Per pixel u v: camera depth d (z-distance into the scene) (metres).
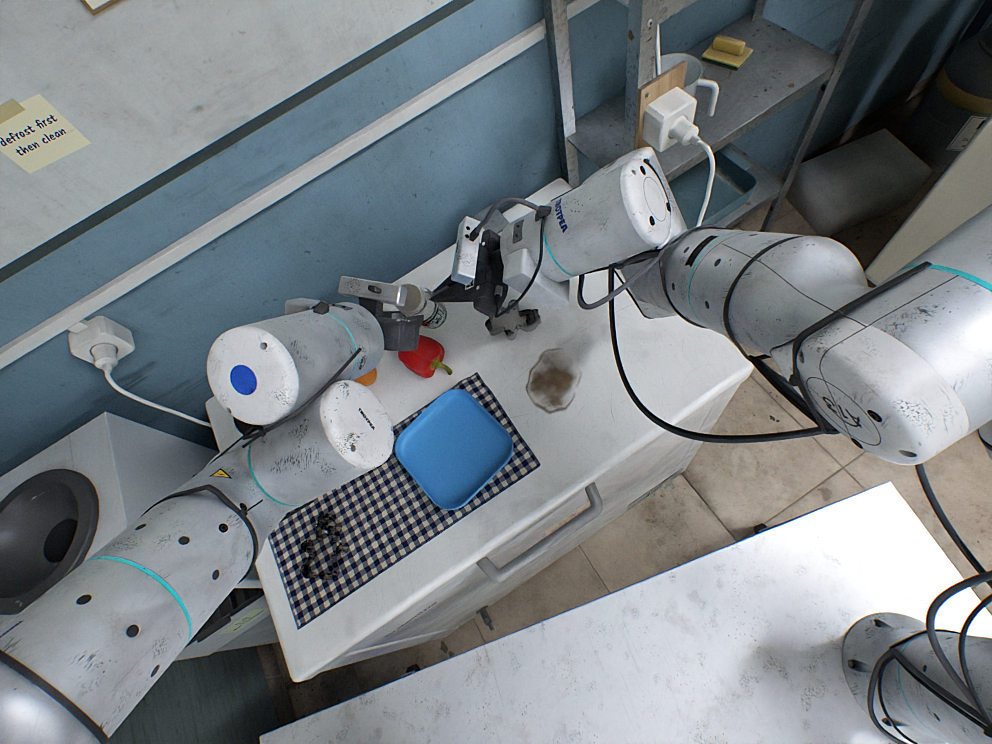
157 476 0.944
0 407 0.915
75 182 0.714
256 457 0.511
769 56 1.091
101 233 0.784
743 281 0.406
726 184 1.401
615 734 0.750
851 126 1.918
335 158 0.880
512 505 0.818
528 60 0.956
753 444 1.588
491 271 0.680
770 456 1.562
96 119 0.673
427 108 0.901
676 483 1.586
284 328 0.482
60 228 0.748
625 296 0.938
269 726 1.412
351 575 0.823
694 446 1.233
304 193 0.916
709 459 1.596
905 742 0.666
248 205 0.860
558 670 0.799
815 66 1.052
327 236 1.014
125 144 0.712
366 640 0.814
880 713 0.683
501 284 0.692
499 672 0.815
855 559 0.781
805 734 0.706
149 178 0.761
